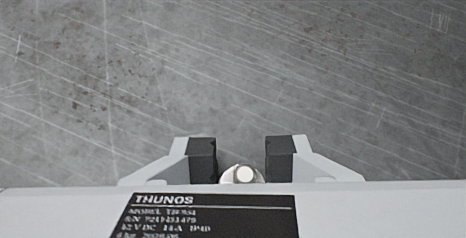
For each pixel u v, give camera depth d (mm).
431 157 157
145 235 77
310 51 172
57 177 150
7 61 166
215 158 148
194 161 129
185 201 87
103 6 177
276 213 83
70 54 168
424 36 176
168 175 121
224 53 170
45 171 151
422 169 155
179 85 165
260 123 160
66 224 82
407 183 94
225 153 155
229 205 86
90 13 175
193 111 161
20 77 164
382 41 174
